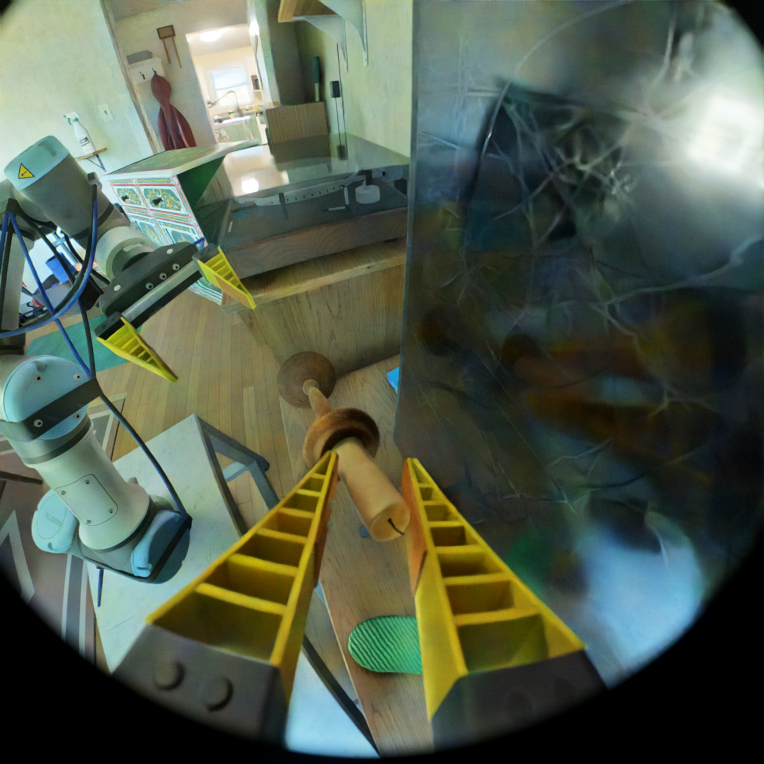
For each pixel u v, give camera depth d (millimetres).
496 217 61
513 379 70
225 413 944
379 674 168
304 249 386
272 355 1163
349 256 443
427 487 74
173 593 243
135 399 968
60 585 375
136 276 179
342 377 507
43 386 132
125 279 175
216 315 1377
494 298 70
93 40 786
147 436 844
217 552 302
